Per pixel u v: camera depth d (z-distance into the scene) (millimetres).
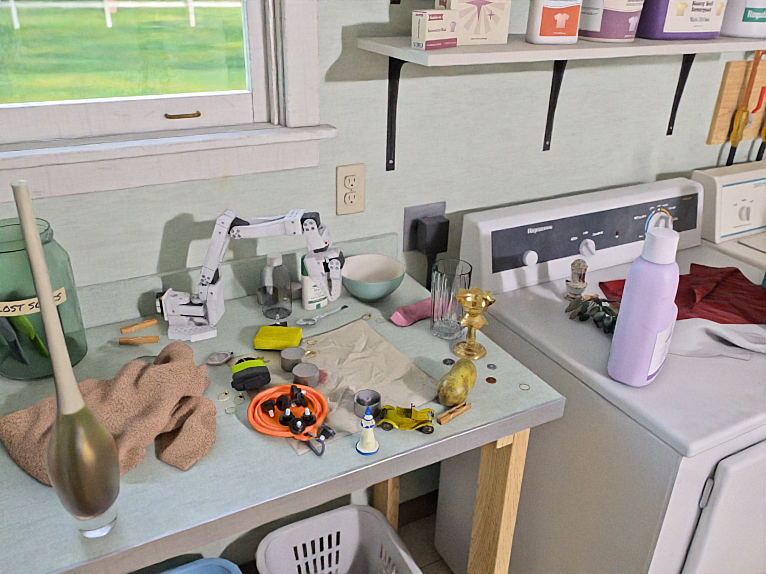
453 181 1587
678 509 1108
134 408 986
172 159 1232
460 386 1068
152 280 1308
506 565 1367
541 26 1276
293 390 1065
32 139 1166
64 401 740
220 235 1167
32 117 1152
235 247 1385
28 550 804
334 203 1455
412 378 1159
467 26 1232
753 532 1235
